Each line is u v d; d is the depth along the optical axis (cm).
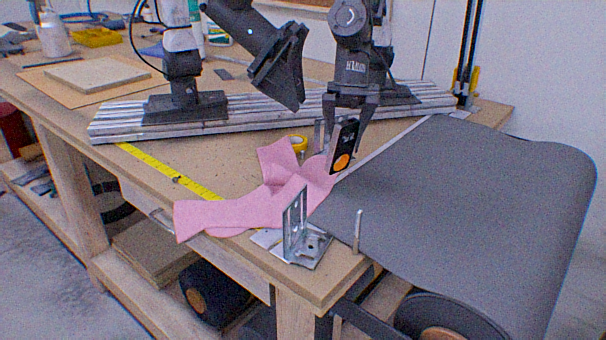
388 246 61.3
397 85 109.7
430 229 65.8
